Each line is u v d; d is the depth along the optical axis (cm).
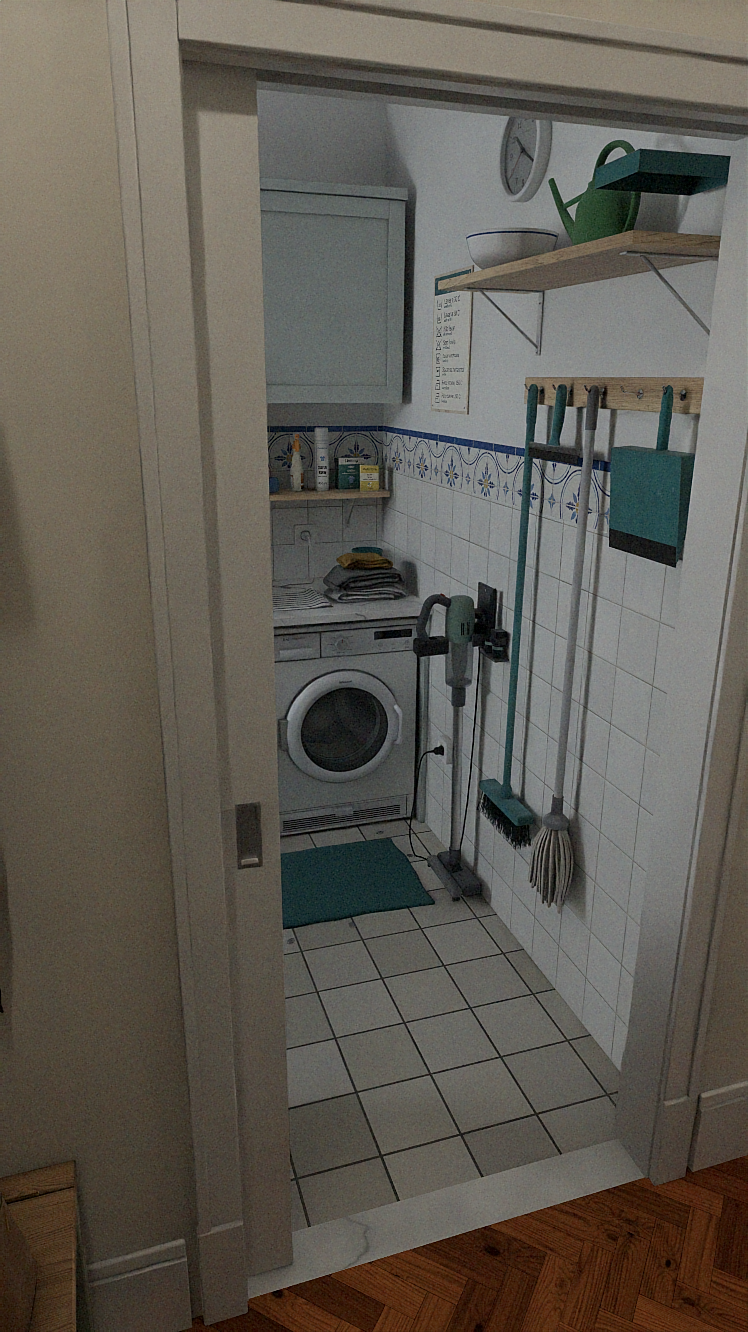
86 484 116.8
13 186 104.3
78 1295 149.8
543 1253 180.4
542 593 244.4
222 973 144.5
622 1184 196.1
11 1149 143.8
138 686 127.2
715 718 161.6
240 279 119.0
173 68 104.4
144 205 107.7
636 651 203.8
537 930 266.5
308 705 322.8
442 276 290.4
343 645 322.2
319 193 296.3
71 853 131.7
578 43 118.0
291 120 318.4
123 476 117.9
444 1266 177.6
